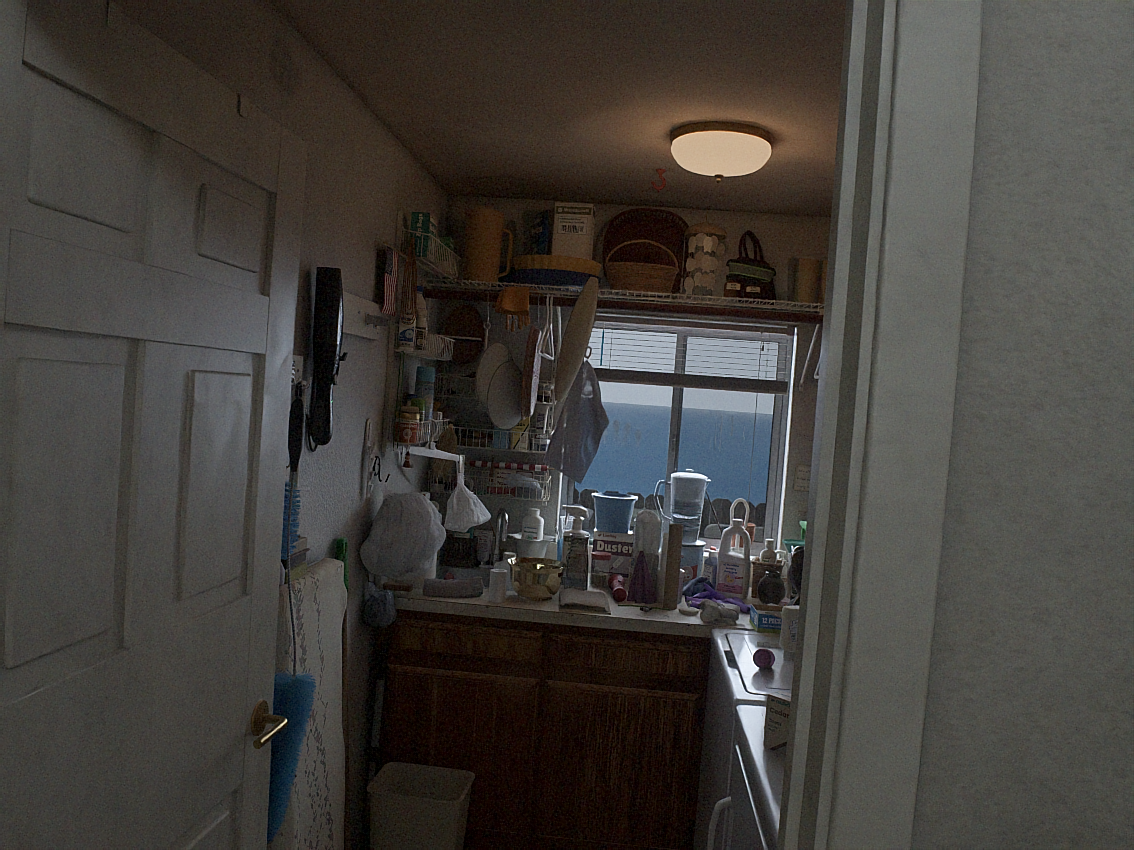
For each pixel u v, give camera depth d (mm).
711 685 2648
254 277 1514
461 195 3495
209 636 1429
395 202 2788
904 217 609
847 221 676
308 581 2085
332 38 1962
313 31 1928
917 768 620
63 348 1045
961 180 605
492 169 3049
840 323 679
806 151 2561
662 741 2815
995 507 623
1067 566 621
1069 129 612
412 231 2810
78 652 1113
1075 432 618
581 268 3189
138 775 1247
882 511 616
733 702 2095
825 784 638
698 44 1857
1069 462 618
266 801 1690
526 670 2861
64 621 1072
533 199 3476
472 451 3527
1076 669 622
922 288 609
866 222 632
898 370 612
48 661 1056
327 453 2349
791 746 700
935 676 630
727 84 2077
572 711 2835
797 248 3407
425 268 3035
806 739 690
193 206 1286
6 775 978
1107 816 623
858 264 648
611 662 2820
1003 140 615
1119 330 613
